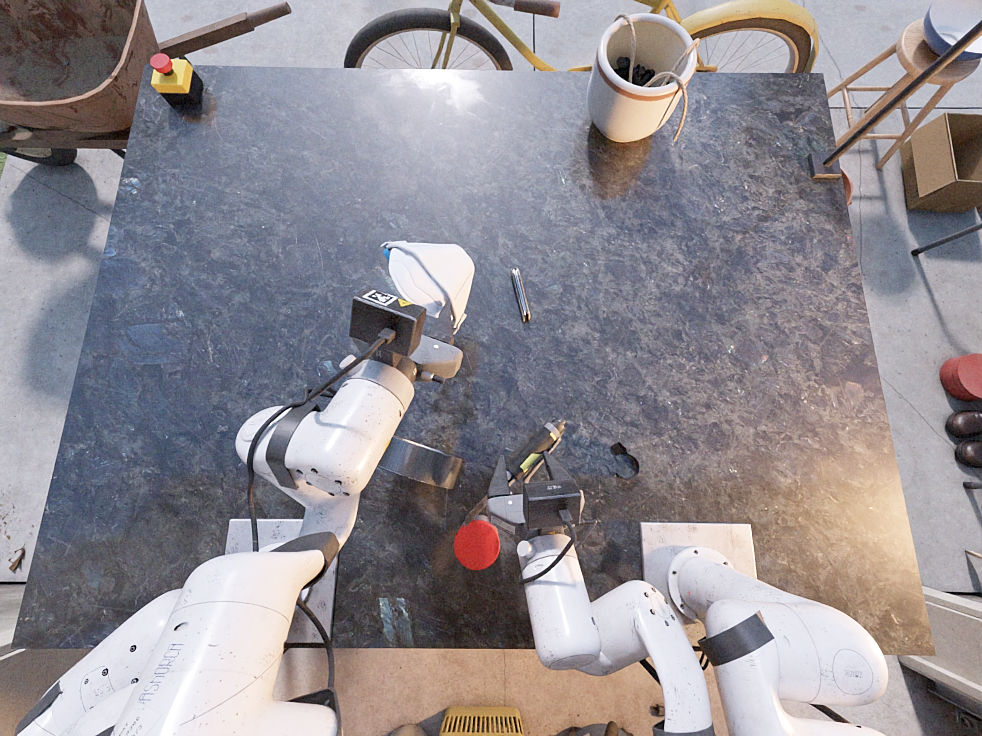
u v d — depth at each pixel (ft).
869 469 2.618
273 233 2.941
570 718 4.883
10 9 4.893
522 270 2.893
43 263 6.061
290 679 4.952
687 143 3.117
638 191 3.029
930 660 4.768
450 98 3.191
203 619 0.941
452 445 2.634
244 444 1.354
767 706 1.349
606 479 2.595
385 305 1.300
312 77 3.224
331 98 3.184
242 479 2.584
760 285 2.878
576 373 2.738
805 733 1.332
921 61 5.100
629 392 2.713
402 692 4.929
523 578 1.718
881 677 1.439
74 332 5.844
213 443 2.629
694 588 2.218
